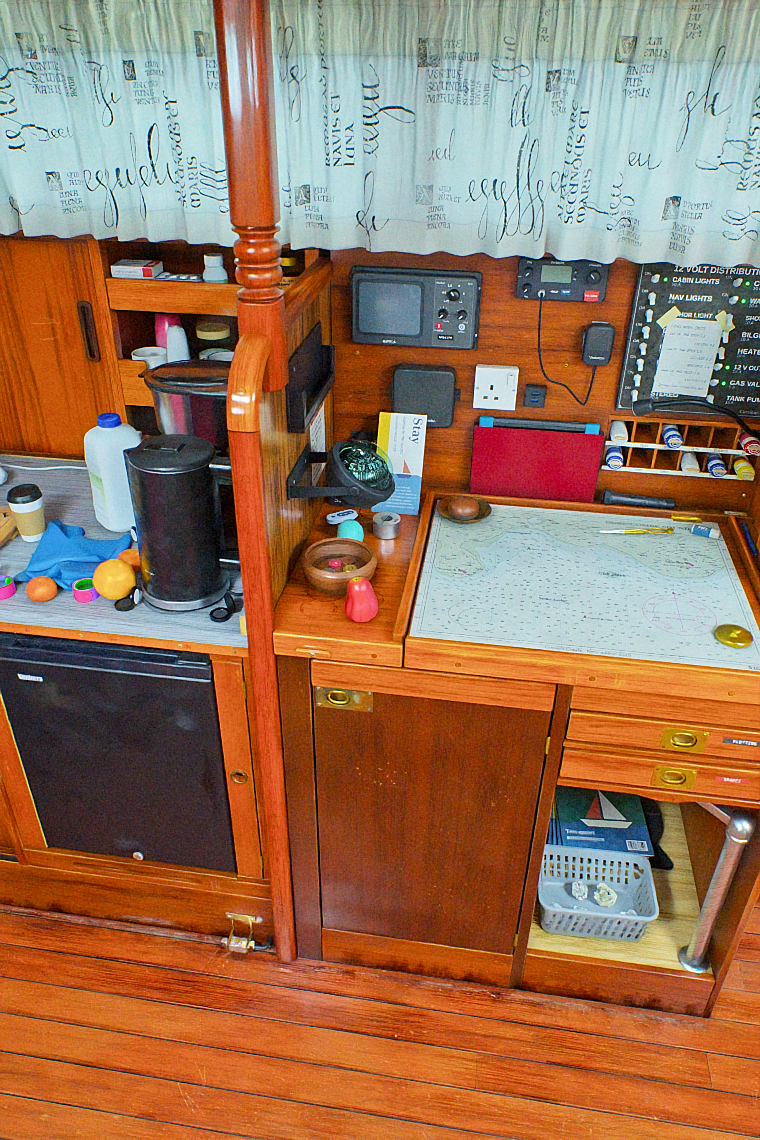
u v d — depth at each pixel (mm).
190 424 1596
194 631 1436
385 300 1633
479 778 1508
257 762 1602
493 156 1300
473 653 1347
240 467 1226
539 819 1541
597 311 1621
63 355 1865
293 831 1662
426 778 1528
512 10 1174
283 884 1733
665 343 1618
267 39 1037
